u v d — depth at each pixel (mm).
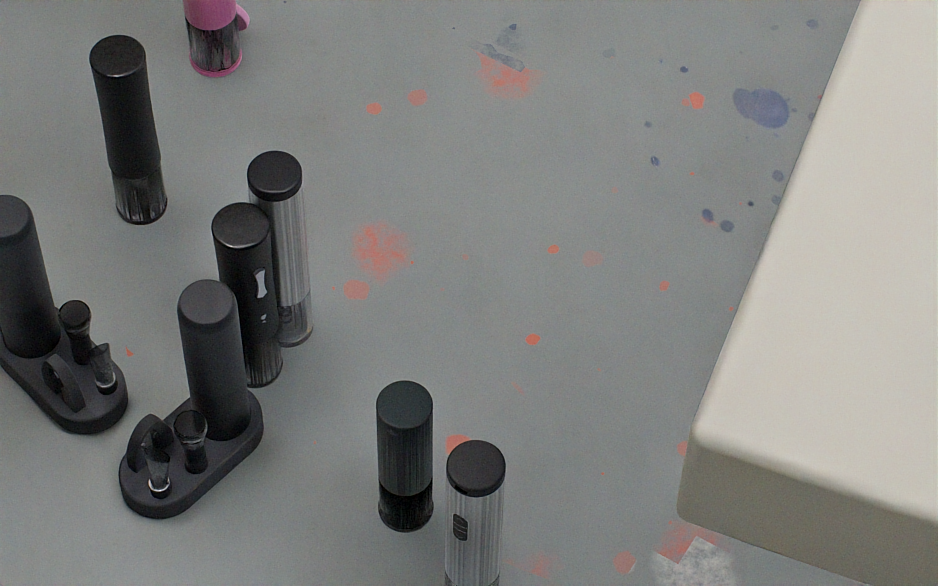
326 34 2605
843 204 1257
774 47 2604
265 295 2252
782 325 1218
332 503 2311
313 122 2544
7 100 2554
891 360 1208
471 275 2447
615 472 2332
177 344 2401
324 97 2561
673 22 2620
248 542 2288
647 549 2290
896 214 1254
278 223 2221
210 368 2204
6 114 2544
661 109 2559
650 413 2366
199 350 2181
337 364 2391
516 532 2297
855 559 1221
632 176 2513
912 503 1168
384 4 2628
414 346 2403
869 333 1217
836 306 1225
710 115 2555
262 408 2364
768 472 1185
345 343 2404
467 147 2530
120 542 2286
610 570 2278
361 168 2514
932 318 1222
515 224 2480
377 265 2452
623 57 2594
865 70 1303
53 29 2604
